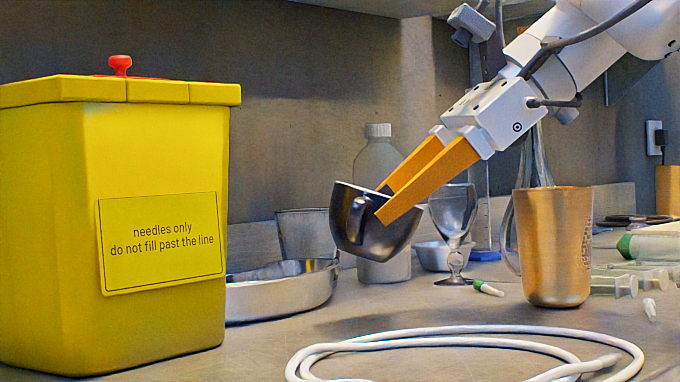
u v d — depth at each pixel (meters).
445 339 0.709
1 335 0.707
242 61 1.140
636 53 0.736
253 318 0.857
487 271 1.176
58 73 0.936
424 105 1.450
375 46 1.353
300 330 0.810
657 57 0.735
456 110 0.845
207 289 0.733
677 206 1.856
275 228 1.158
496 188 1.622
